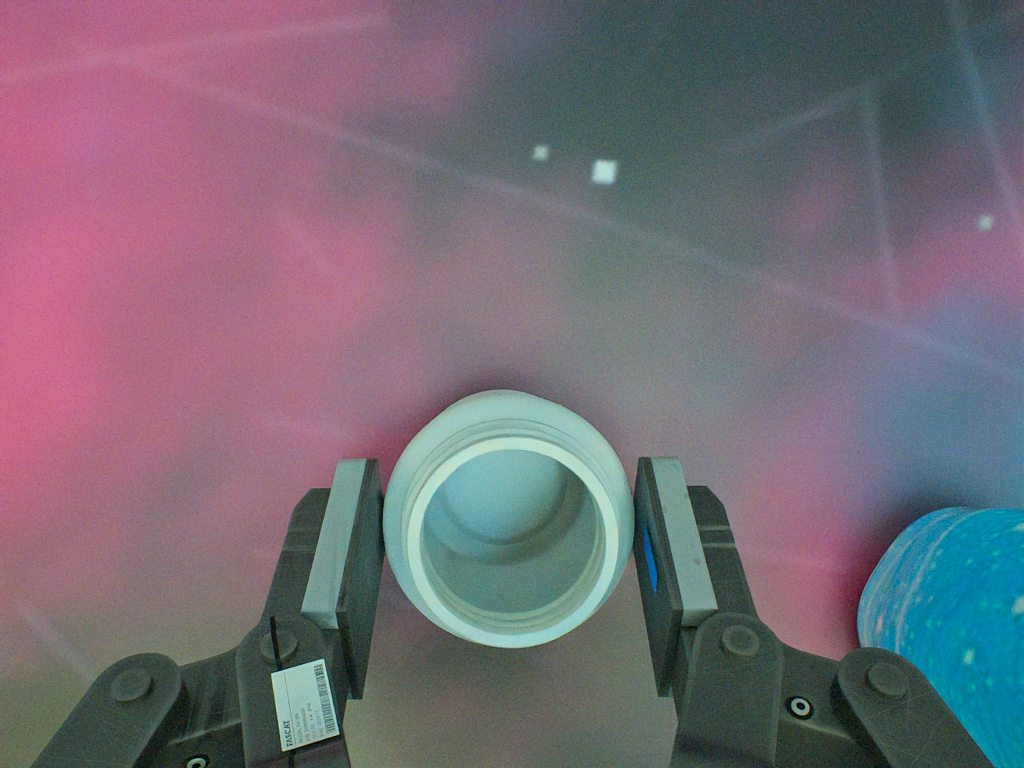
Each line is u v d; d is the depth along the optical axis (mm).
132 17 215
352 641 126
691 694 109
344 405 219
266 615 126
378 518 152
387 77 218
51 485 217
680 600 123
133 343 217
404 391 220
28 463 217
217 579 219
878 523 225
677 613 122
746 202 222
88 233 216
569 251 221
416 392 220
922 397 225
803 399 224
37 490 217
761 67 221
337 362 219
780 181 222
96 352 217
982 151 224
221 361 218
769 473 224
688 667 119
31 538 217
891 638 193
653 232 221
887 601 201
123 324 217
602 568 136
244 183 217
